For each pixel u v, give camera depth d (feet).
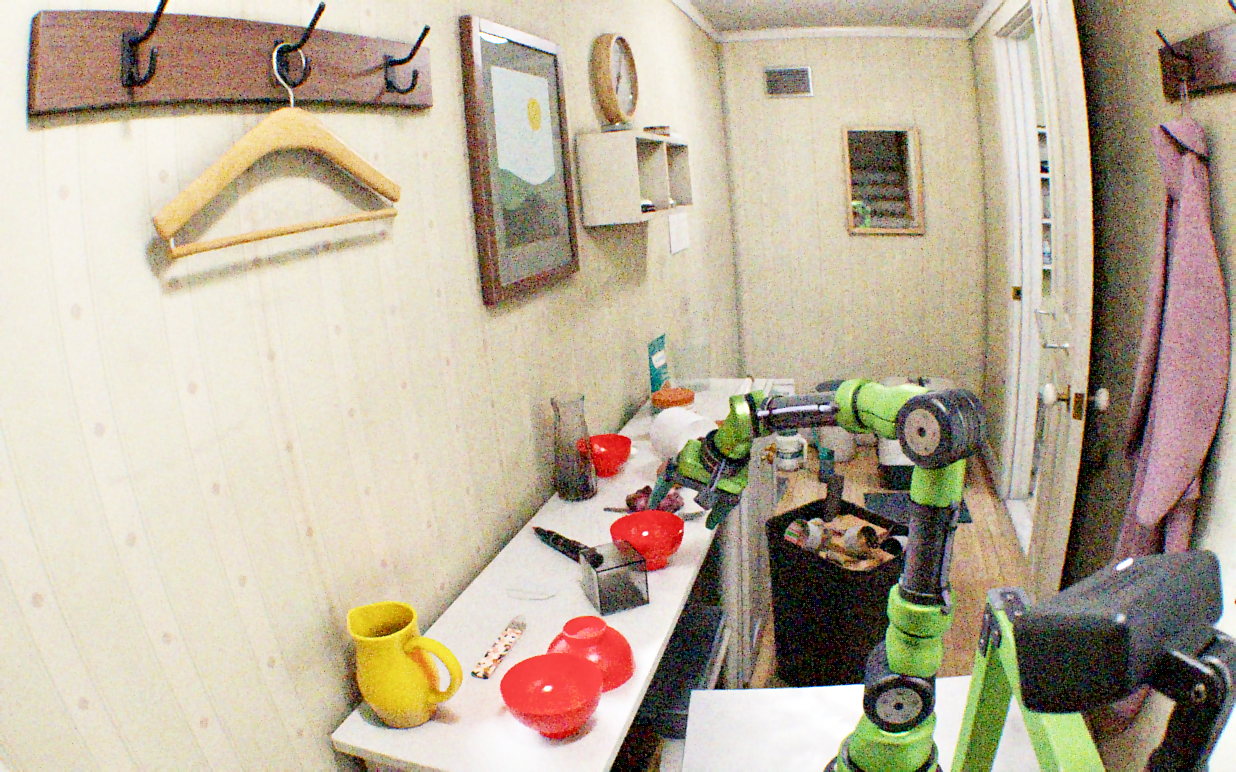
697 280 9.596
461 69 3.747
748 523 6.041
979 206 10.886
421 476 3.595
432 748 2.669
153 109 1.840
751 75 11.229
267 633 2.494
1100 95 4.745
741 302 12.553
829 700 3.604
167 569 2.035
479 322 4.140
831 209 11.623
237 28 2.068
